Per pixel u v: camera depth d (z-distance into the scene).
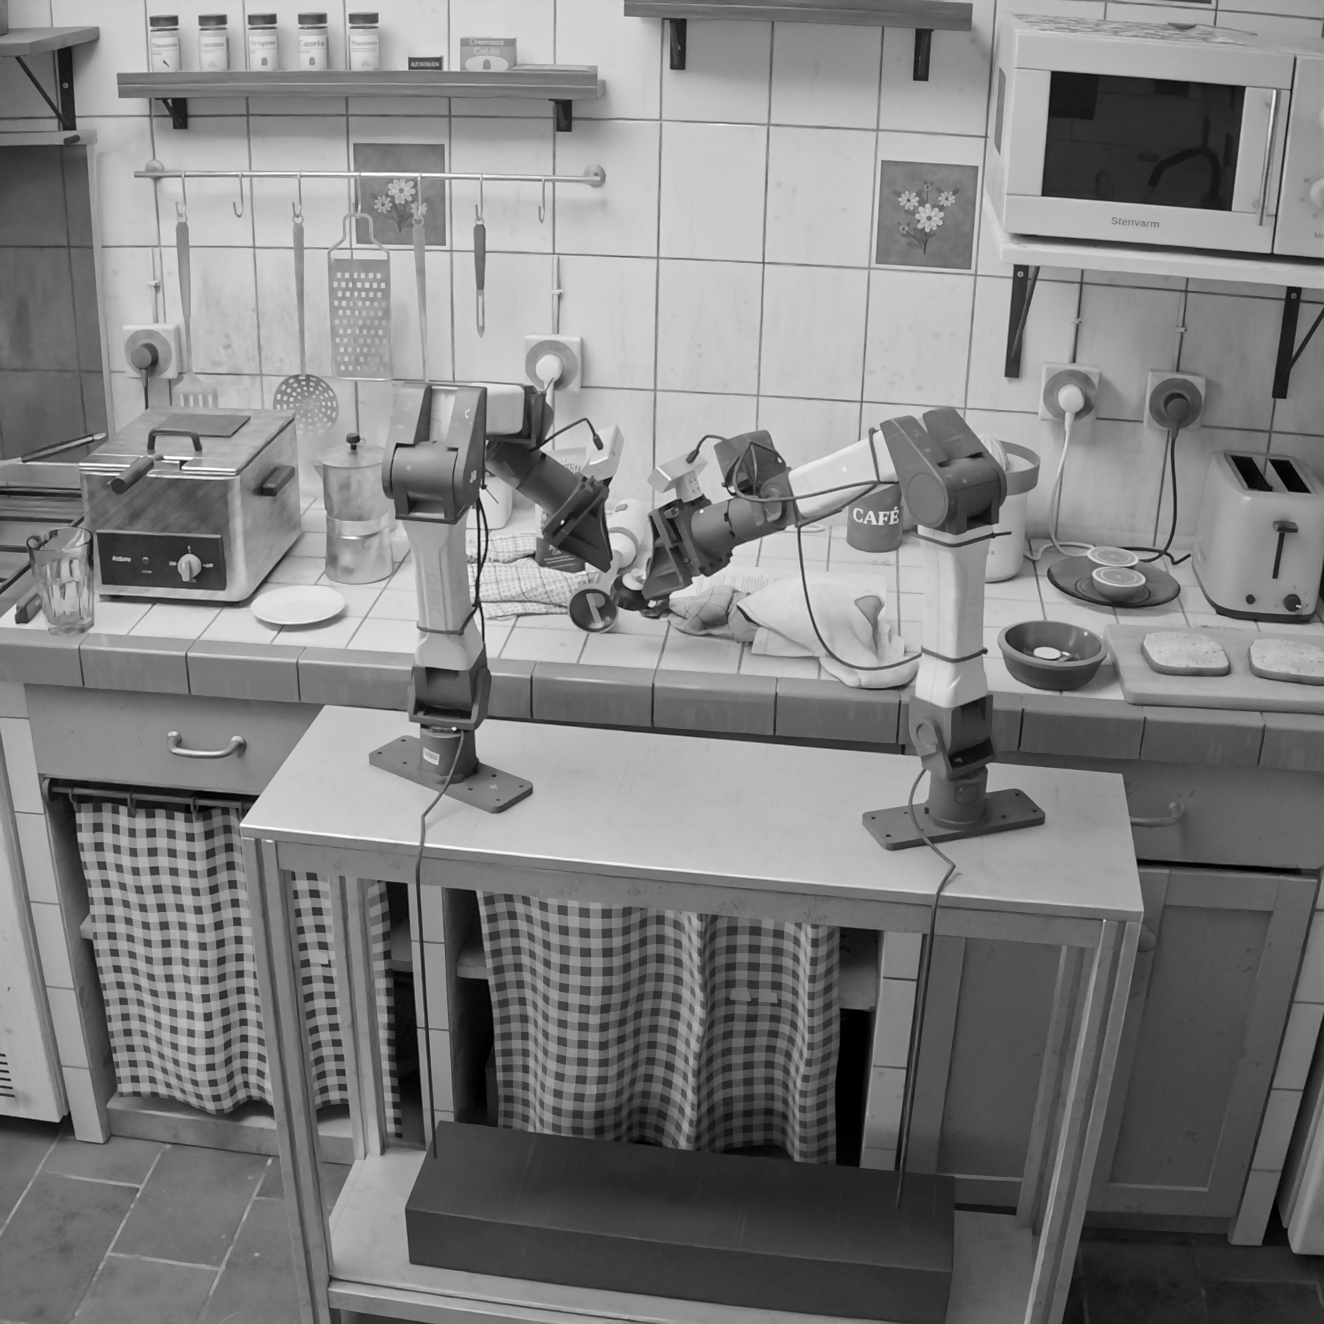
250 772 2.312
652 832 1.925
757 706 2.173
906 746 2.203
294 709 2.263
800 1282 2.169
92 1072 2.603
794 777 2.044
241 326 2.654
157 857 2.426
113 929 2.489
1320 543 2.343
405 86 2.381
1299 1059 2.348
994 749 1.927
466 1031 2.595
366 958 2.312
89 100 2.520
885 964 2.347
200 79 2.403
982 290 2.512
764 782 2.032
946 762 1.886
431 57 2.395
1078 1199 1.975
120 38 2.474
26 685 2.294
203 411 2.502
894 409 2.605
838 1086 2.760
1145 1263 2.477
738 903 1.867
